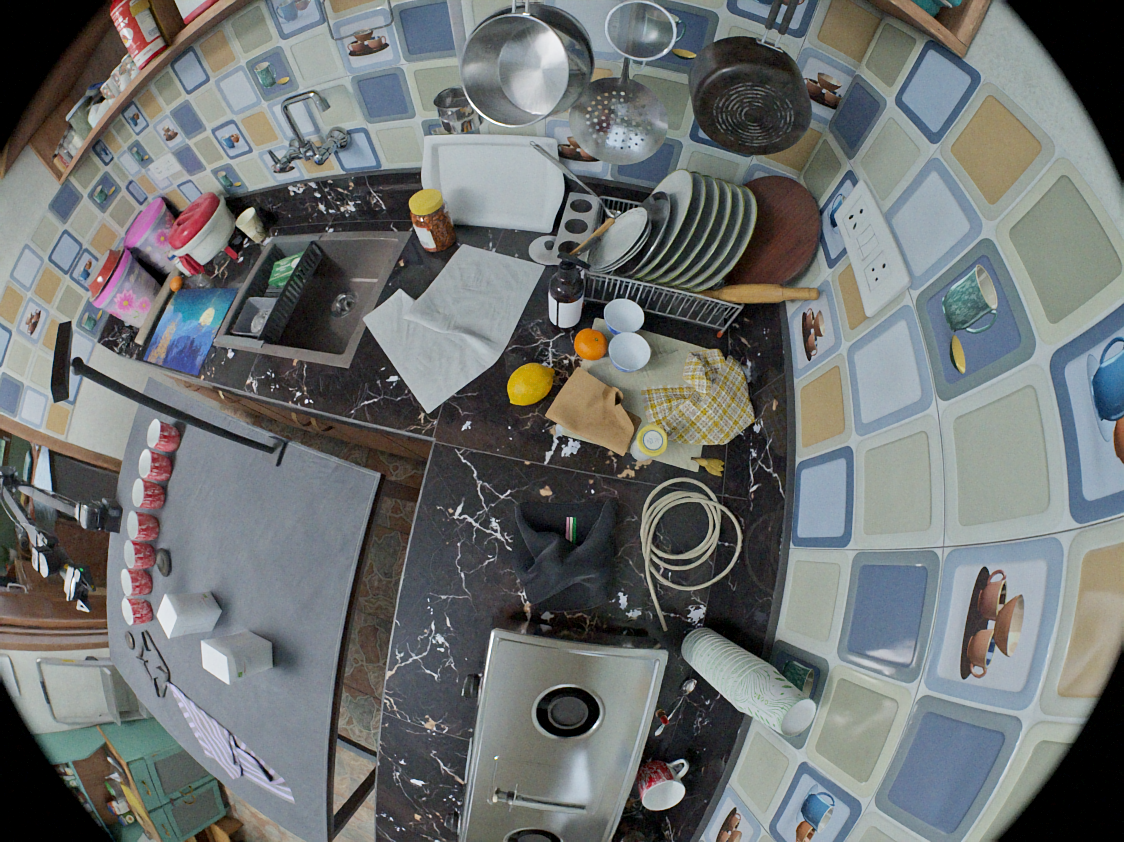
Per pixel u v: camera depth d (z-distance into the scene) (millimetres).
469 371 742
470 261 831
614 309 750
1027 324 122
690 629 590
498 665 486
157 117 367
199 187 729
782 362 613
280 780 416
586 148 437
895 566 269
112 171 431
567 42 245
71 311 475
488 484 675
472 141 664
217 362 759
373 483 675
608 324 709
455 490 670
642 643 521
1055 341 88
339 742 881
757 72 232
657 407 708
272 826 709
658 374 744
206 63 296
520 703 466
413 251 848
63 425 504
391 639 578
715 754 429
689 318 784
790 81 226
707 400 683
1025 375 129
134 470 654
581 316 785
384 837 394
